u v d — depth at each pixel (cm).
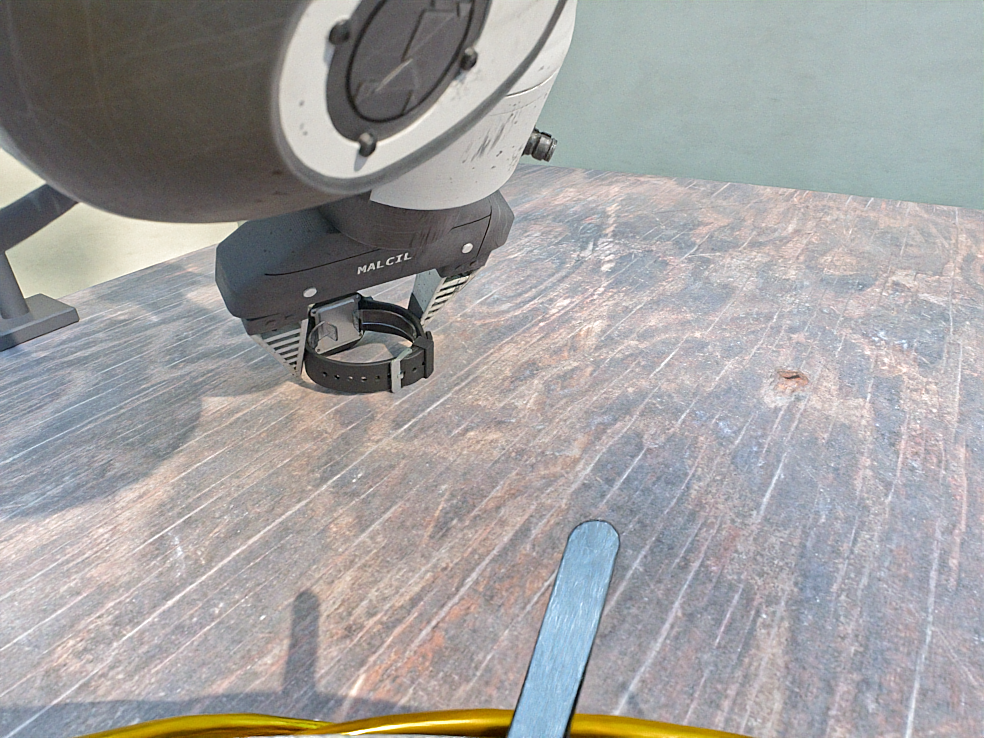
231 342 39.4
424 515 24.7
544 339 37.7
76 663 19.2
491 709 10.7
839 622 19.3
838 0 65.4
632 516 24.1
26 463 28.9
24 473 28.2
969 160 64.9
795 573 21.1
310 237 23.3
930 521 22.8
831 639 18.8
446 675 18.5
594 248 52.0
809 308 39.8
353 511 25.1
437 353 36.7
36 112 6.5
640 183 71.3
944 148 65.8
